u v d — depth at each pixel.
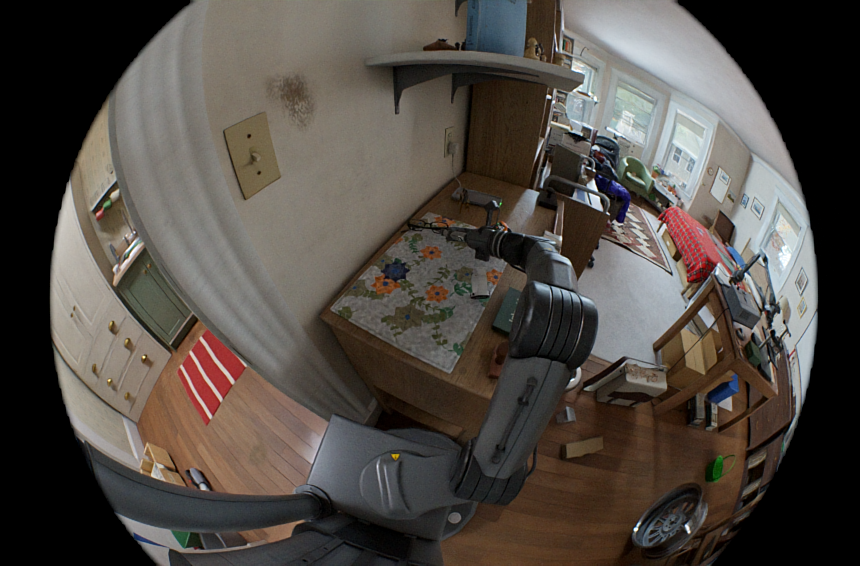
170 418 0.843
